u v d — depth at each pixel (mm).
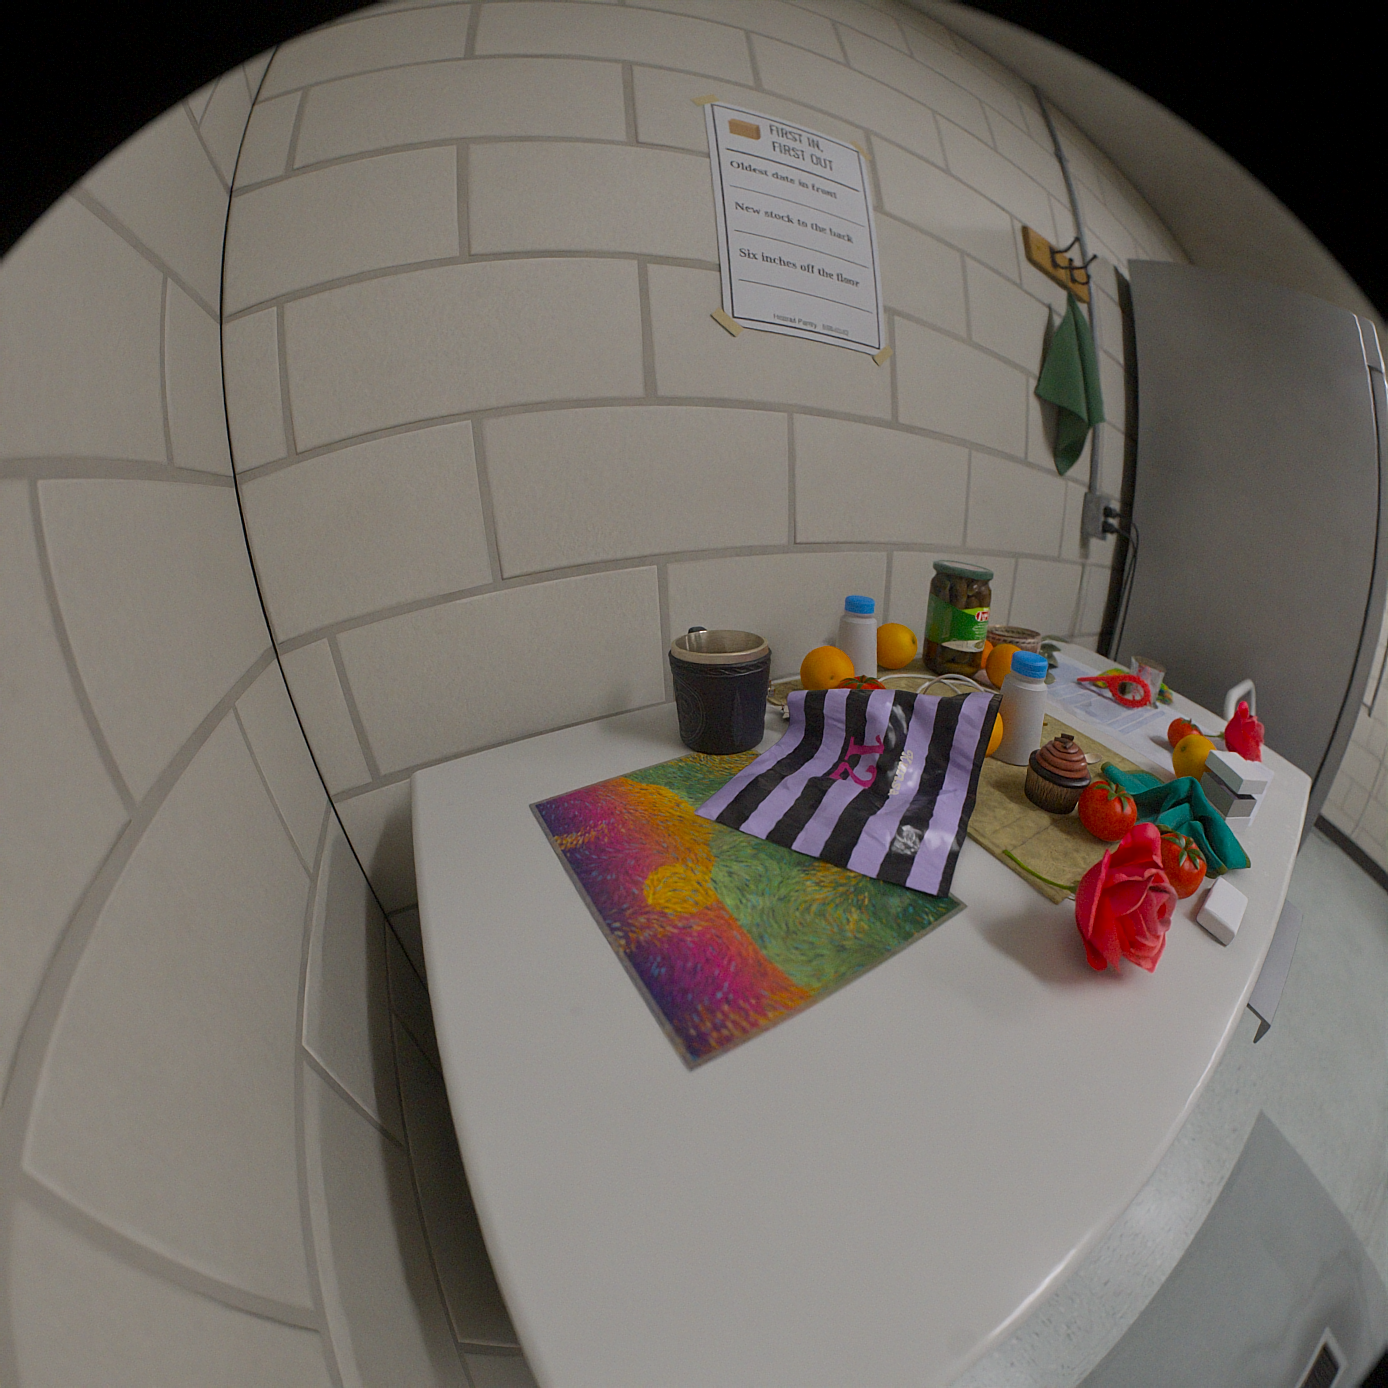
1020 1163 192
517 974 315
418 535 485
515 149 222
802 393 548
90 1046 114
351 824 626
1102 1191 167
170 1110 150
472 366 398
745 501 615
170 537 234
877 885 358
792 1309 159
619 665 678
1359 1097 502
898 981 292
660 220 344
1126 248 411
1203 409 530
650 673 703
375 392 372
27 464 68
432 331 355
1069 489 821
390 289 303
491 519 511
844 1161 212
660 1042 274
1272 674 675
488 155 218
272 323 265
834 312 480
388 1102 446
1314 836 1502
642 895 366
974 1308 142
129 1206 95
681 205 334
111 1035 130
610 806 456
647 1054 268
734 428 551
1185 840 303
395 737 598
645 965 316
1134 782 419
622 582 617
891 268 448
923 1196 191
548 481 510
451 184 235
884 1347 138
